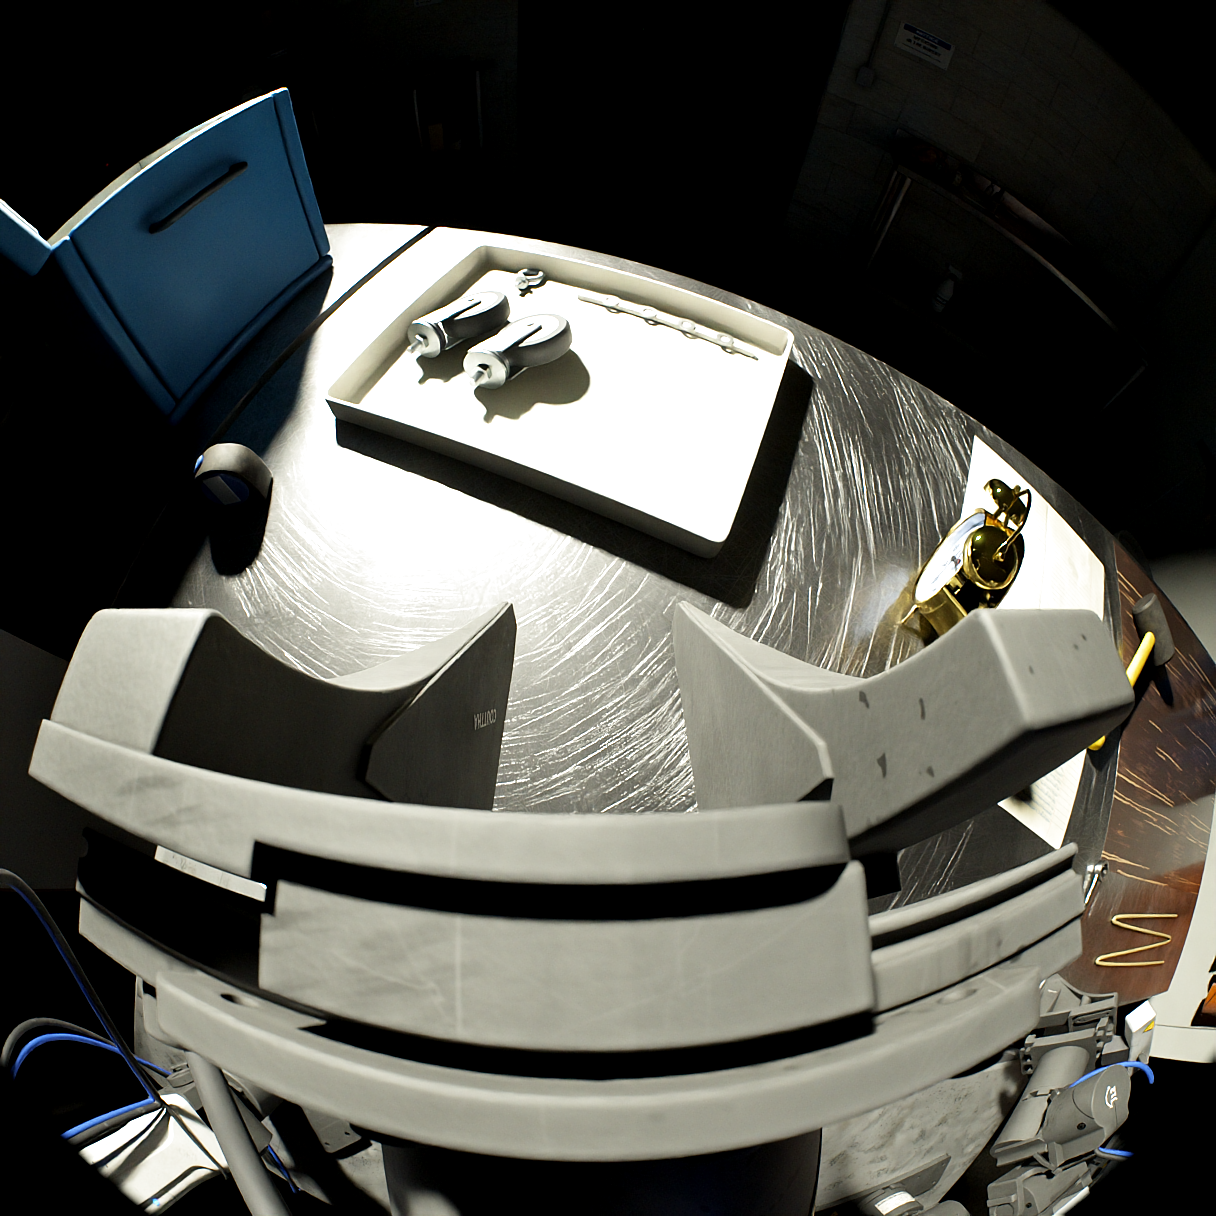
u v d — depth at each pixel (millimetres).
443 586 386
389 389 447
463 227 1972
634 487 422
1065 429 1875
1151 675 409
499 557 397
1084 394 1680
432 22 1100
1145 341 1061
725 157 2614
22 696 413
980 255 1531
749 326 489
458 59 1283
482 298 453
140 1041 184
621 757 352
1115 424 1403
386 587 383
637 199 2159
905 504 447
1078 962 276
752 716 77
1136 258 816
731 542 415
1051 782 356
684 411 455
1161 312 869
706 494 425
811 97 5046
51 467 409
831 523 430
